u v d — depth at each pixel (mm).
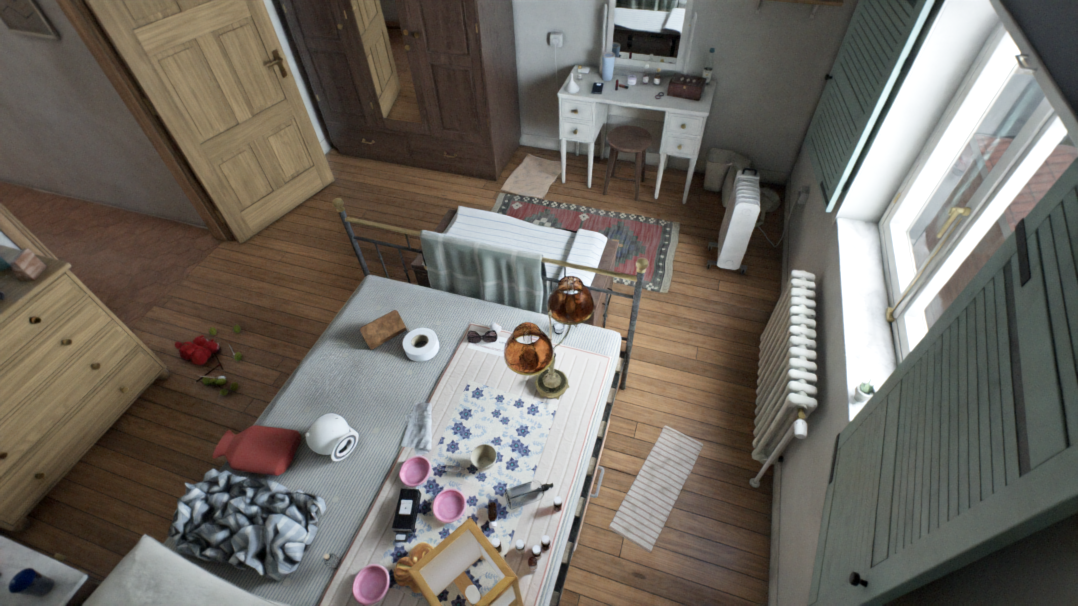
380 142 4247
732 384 2882
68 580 1729
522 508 1918
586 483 2224
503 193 4077
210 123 3271
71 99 3314
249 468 2016
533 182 4159
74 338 2484
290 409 2234
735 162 3791
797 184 3606
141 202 3961
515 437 2106
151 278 3582
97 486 2611
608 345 2403
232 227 3669
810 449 2109
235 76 3289
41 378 2387
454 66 3545
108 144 3545
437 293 2651
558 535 1869
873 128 2240
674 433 2697
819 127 2667
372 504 1948
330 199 4105
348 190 4175
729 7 3280
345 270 3573
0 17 2951
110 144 3537
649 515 2430
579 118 3671
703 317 3201
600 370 2307
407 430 2143
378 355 2406
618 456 2627
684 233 3710
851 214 2426
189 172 3361
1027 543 899
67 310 2432
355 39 3626
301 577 1796
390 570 1794
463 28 3325
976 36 1800
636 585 2241
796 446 2300
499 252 2357
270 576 1771
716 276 3424
